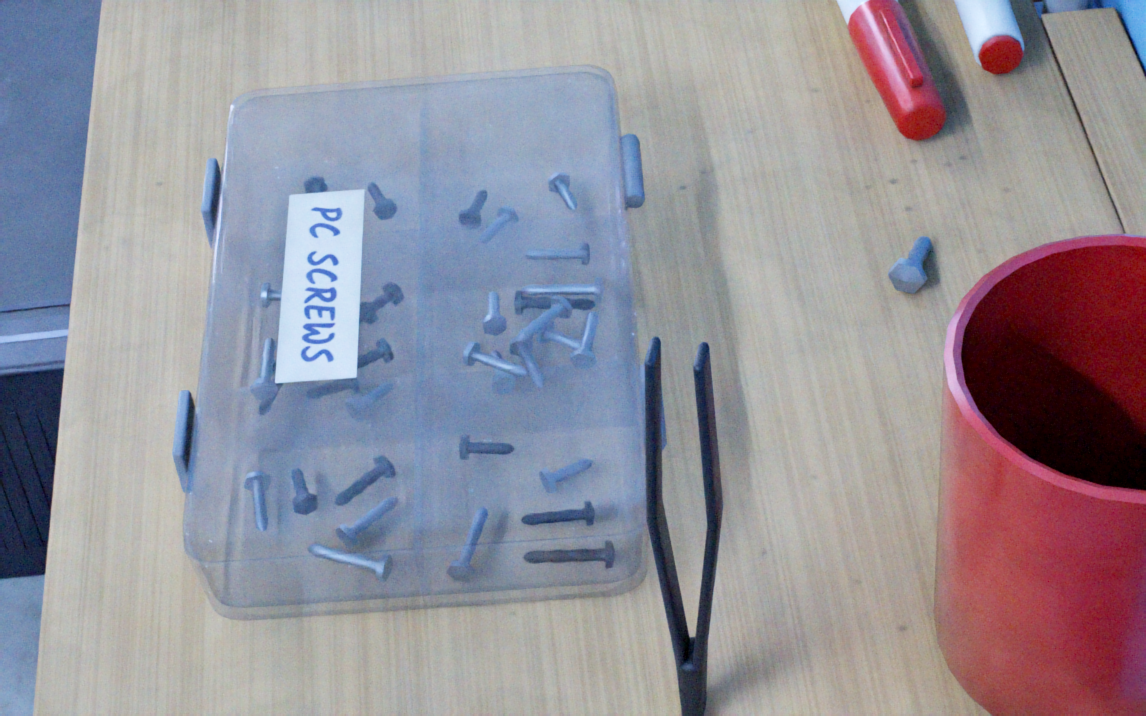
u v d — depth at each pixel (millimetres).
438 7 721
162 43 718
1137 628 468
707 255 631
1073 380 519
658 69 691
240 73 704
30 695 1282
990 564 476
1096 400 524
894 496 564
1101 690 485
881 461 573
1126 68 677
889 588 544
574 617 544
